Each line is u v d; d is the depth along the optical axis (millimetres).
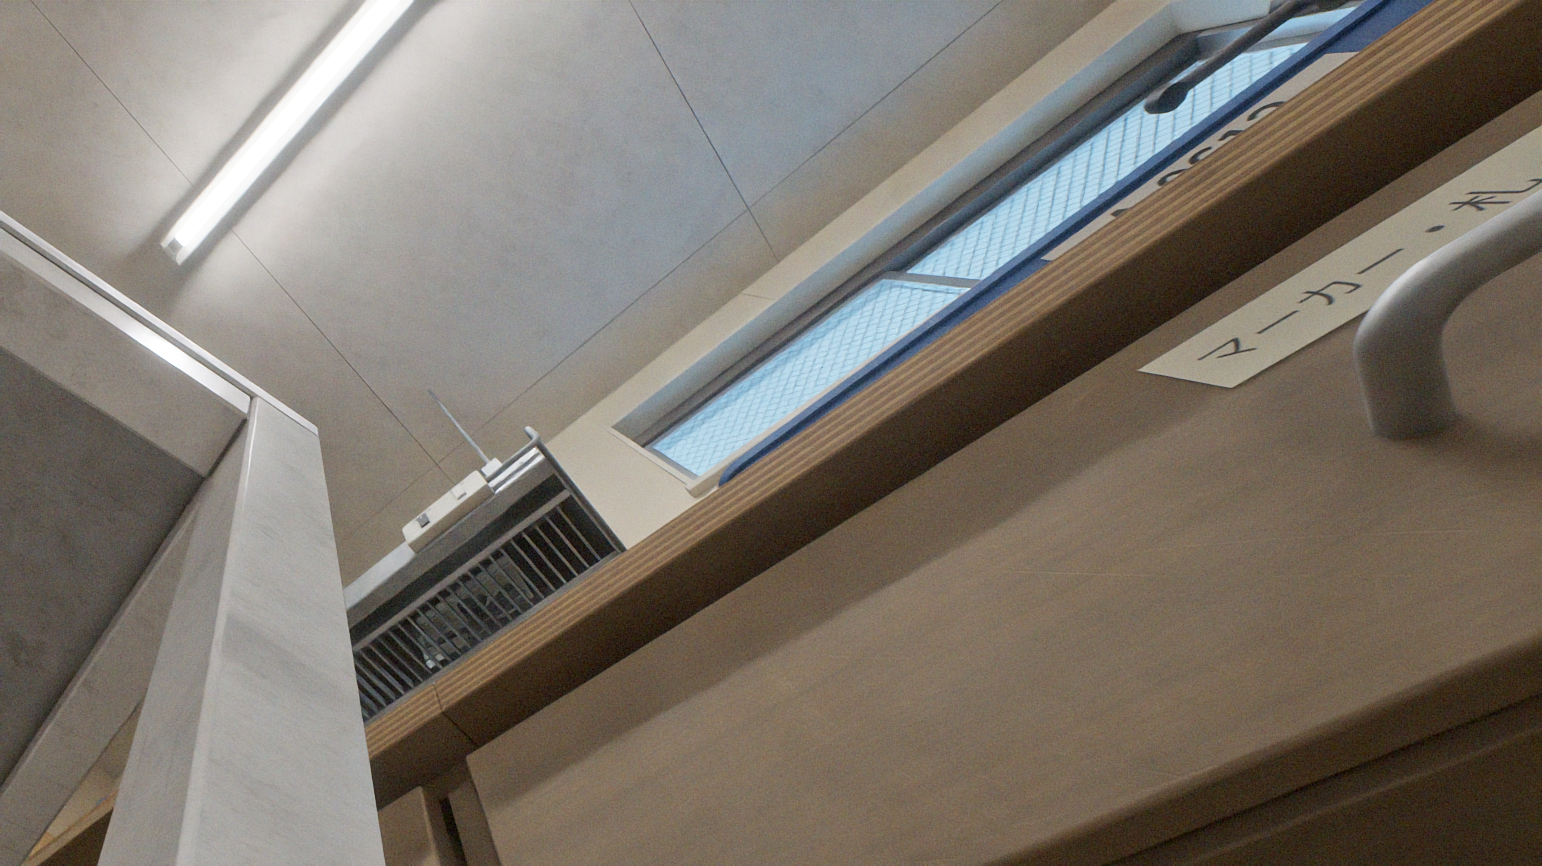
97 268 1766
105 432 282
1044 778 165
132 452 286
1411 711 136
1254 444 179
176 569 277
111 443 284
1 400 278
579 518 1450
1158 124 1287
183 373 241
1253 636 156
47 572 315
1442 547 145
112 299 258
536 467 1094
